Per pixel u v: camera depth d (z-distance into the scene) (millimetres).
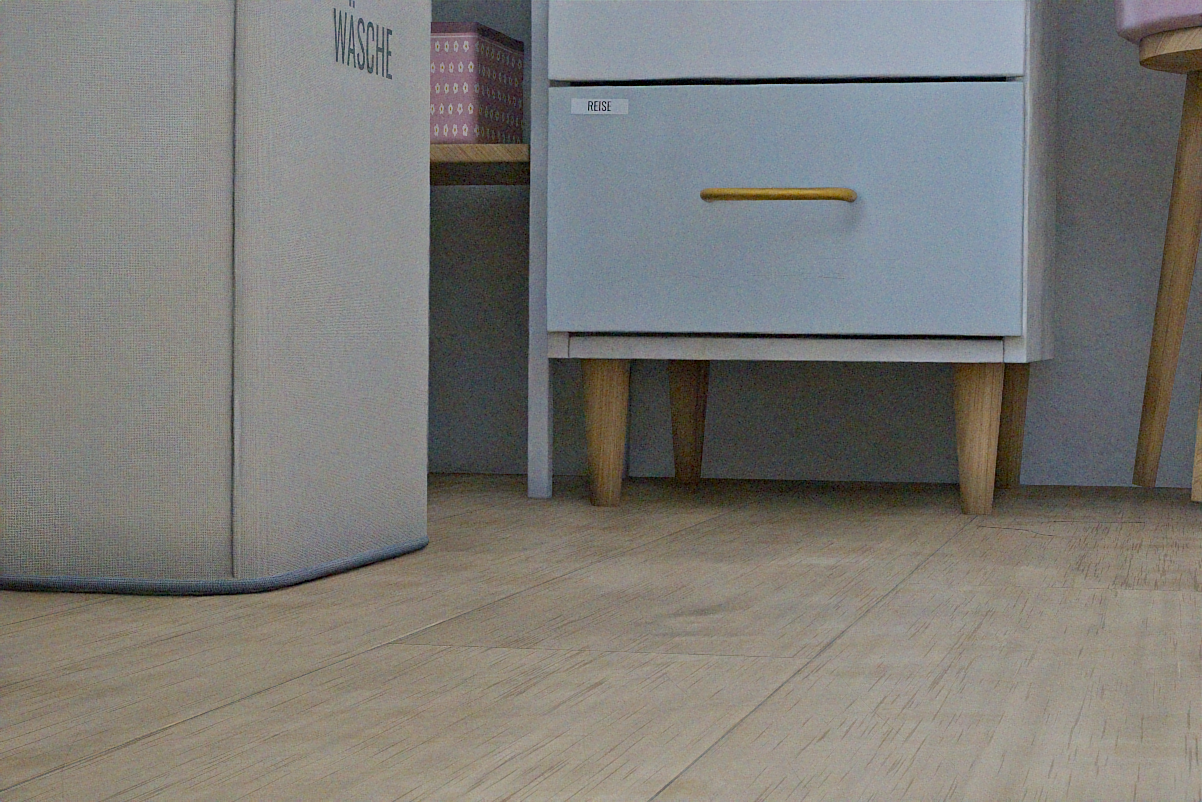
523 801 789
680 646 1184
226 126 1382
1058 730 940
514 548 1714
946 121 2021
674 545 1750
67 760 855
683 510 2098
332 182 1495
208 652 1146
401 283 1630
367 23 1555
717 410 2571
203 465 1383
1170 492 2397
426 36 1676
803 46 2043
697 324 2066
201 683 1046
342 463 1520
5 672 1073
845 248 2040
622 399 2132
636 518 2002
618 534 1842
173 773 833
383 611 1321
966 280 2020
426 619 1286
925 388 2527
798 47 2044
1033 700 1017
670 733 926
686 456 2492
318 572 1474
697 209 2064
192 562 1383
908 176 2028
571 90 2084
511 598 1392
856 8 2034
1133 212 2481
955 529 1916
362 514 1559
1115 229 2485
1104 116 2485
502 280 2615
